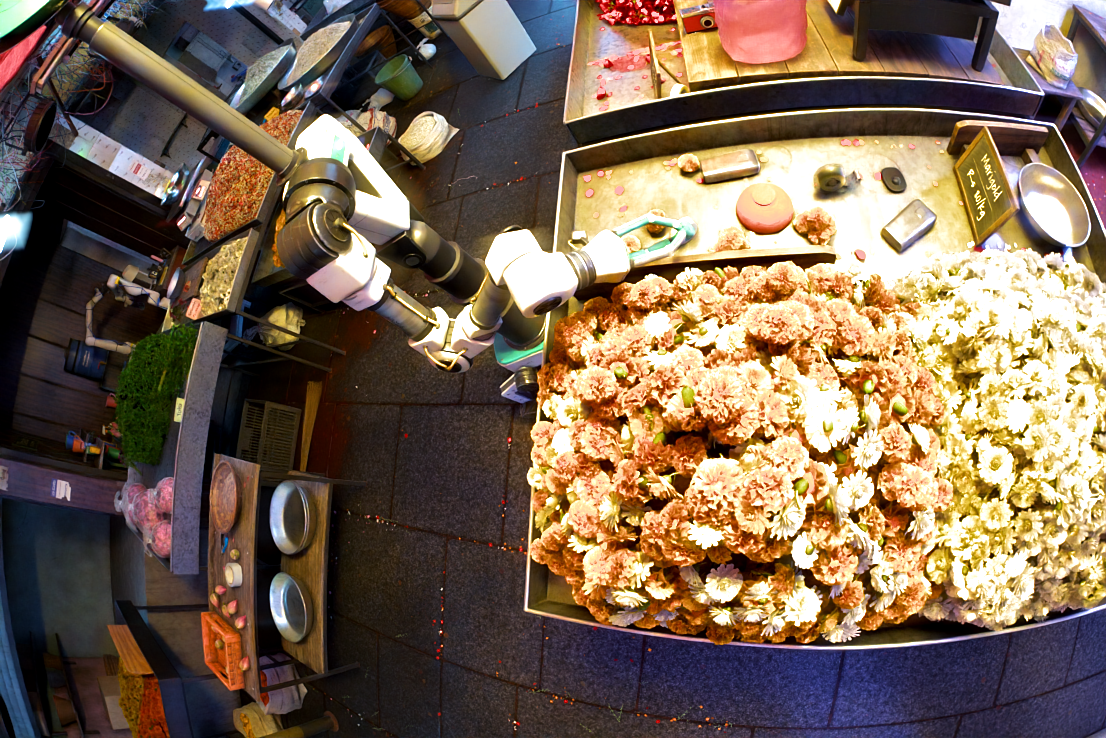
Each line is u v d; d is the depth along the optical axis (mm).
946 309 477
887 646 458
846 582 404
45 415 2268
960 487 407
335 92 3228
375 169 801
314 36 2198
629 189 935
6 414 1778
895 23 514
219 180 1888
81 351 2553
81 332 2711
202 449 1677
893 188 660
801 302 483
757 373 404
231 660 1334
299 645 1813
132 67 310
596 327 726
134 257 3273
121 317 3200
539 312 638
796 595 423
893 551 412
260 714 2058
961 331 419
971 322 400
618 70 1027
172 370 1797
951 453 424
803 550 378
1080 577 261
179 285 2127
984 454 372
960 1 370
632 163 949
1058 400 287
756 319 474
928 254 617
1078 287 321
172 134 3314
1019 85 482
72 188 1630
